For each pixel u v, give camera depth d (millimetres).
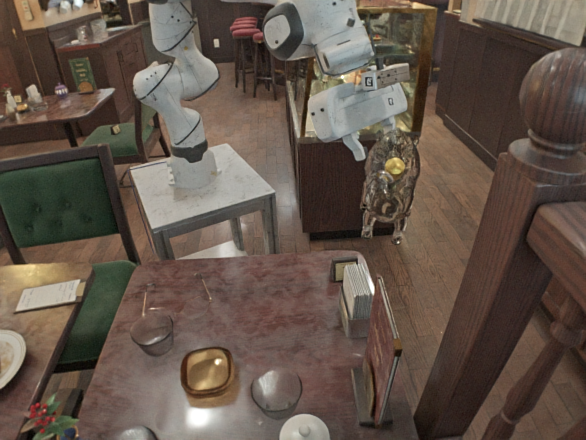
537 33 2012
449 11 3123
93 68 3194
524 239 356
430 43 1463
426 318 1585
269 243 1289
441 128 3329
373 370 605
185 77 1046
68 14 3308
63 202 1270
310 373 699
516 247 361
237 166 1341
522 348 1422
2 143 3502
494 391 1282
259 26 5659
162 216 1096
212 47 5798
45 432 445
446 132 3249
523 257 370
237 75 4556
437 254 1923
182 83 1053
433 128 3331
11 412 630
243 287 895
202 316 824
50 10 2999
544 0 1826
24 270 967
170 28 918
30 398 656
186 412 640
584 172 311
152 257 1994
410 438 586
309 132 1708
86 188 1265
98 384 686
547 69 288
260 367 714
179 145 1155
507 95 2362
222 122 3636
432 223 2147
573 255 282
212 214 1122
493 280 401
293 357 730
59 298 872
